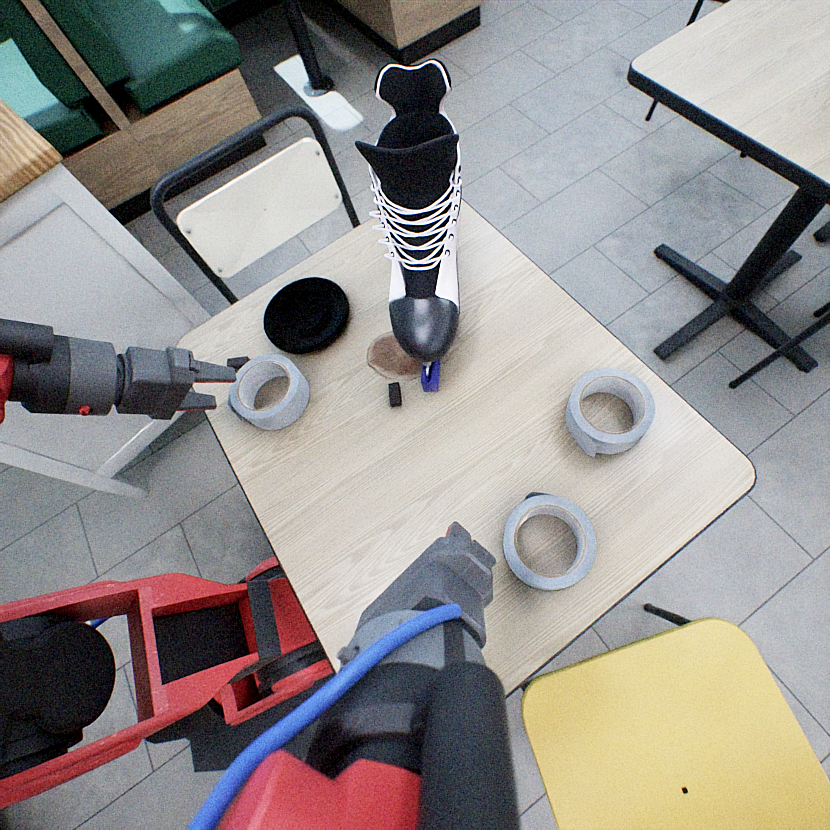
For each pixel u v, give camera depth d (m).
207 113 1.910
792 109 0.803
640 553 0.543
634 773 0.689
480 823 0.125
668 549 0.541
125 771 1.179
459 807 0.129
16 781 0.373
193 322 1.227
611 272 1.614
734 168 1.735
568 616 0.526
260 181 0.908
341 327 0.717
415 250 0.555
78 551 1.447
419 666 0.206
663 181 1.755
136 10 1.911
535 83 2.096
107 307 1.039
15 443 1.069
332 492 0.626
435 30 2.227
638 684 0.733
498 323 0.702
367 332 0.727
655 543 0.546
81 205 0.883
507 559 0.538
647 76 0.890
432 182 0.501
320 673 0.657
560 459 0.603
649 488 0.573
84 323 1.023
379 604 0.317
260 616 0.594
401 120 0.544
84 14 1.504
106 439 1.247
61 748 0.417
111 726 1.227
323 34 2.503
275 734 0.174
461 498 0.599
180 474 1.512
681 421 0.602
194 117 1.894
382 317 0.735
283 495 0.633
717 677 0.721
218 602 0.598
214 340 0.762
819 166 0.744
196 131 1.935
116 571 1.403
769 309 1.475
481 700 0.168
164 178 0.807
